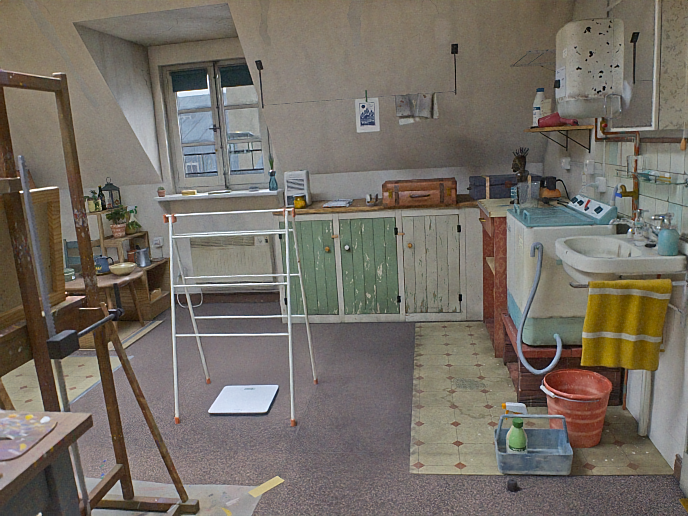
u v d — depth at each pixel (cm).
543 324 244.2
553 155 374.7
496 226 297.7
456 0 309.0
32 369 337.6
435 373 298.4
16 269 150.4
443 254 374.5
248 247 439.6
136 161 431.4
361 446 231.0
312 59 346.9
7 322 152.1
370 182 428.2
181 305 458.1
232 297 463.5
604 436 224.5
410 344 344.3
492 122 379.8
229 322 411.1
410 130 390.3
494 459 214.4
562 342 244.9
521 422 201.0
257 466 220.5
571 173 330.4
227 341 370.0
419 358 320.5
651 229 192.3
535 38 325.1
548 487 194.9
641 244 205.1
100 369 184.0
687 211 181.9
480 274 374.3
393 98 368.3
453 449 223.6
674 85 172.1
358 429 245.1
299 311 397.5
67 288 358.9
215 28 382.3
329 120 387.1
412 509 188.5
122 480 193.0
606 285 184.1
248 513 191.3
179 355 349.1
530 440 218.3
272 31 332.0
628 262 184.3
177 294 455.5
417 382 288.7
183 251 461.6
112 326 181.8
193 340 375.9
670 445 200.4
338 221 379.2
